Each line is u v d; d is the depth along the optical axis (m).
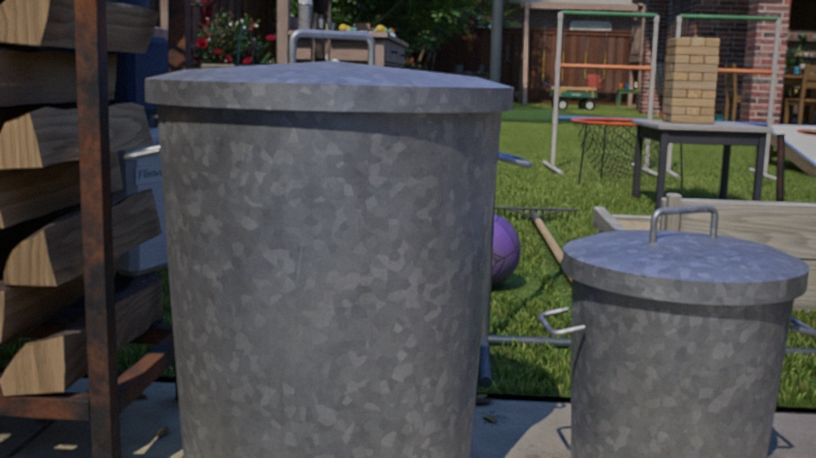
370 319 0.982
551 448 1.360
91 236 1.116
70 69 1.285
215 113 0.951
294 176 0.937
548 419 1.477
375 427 1.015
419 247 0.990
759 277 1.040
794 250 2.182
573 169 5.546
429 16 8.065
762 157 3.740
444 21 8.484
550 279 2.476
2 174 1.120
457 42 21.307
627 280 1.063
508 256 2.307
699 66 3.831
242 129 0.940
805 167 5.582
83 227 1.115
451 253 1.025
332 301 0.969
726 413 1.077
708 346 1.054
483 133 1.036
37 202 1.205
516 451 1.346
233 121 0.942
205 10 2.831
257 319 0.982
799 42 18.968
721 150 7.474
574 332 1.141
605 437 1.140
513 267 2.339
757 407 1.096
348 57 4.647
